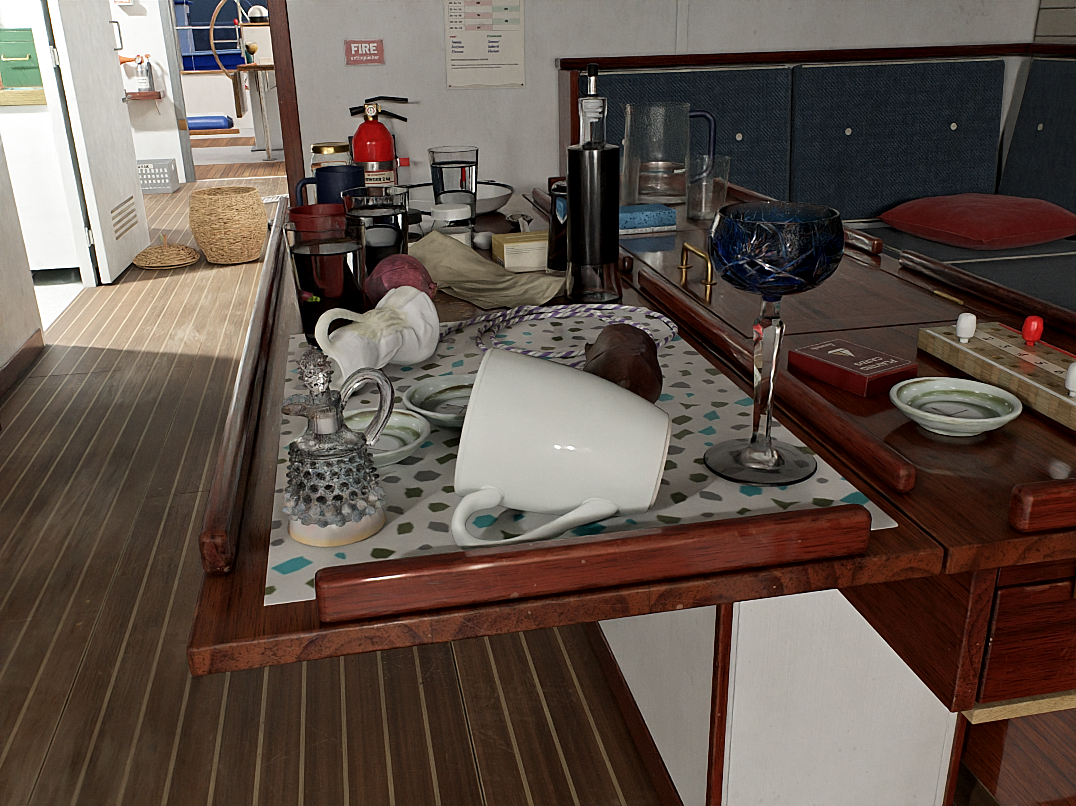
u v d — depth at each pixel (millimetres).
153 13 6763
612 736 1540
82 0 4234
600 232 1099
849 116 2810
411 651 1760
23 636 1832
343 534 618
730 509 654
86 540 2171
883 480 683
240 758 1513
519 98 2690
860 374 841
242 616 550
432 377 911
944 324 1033
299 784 1458
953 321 1042
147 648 1787
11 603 1939
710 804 1180
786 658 1128
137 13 6744
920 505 655
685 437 768
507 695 1639
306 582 581
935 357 920
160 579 2010
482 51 2624
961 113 2874
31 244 4262
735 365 926
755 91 2739
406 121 2573
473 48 2617
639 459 601
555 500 609
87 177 4155
